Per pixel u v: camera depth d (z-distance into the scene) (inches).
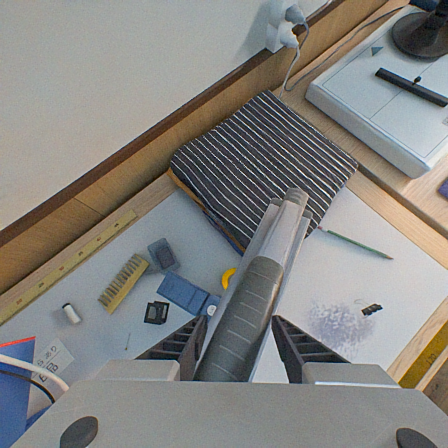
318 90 23.25
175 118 19.30
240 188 19.40
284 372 17.49
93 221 22.08
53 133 13.68
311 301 19.03
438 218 21.01
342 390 2.21
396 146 21.00
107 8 11.32
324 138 20.85
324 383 2.59
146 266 19.58
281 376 17.42
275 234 7.52
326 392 2.18
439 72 23.26
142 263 19.71
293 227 8.06
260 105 22.10
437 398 43.17
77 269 20.20
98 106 14.33
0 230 16.02
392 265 19.81
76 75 12.36
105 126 15.65
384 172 22.56
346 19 27.49
